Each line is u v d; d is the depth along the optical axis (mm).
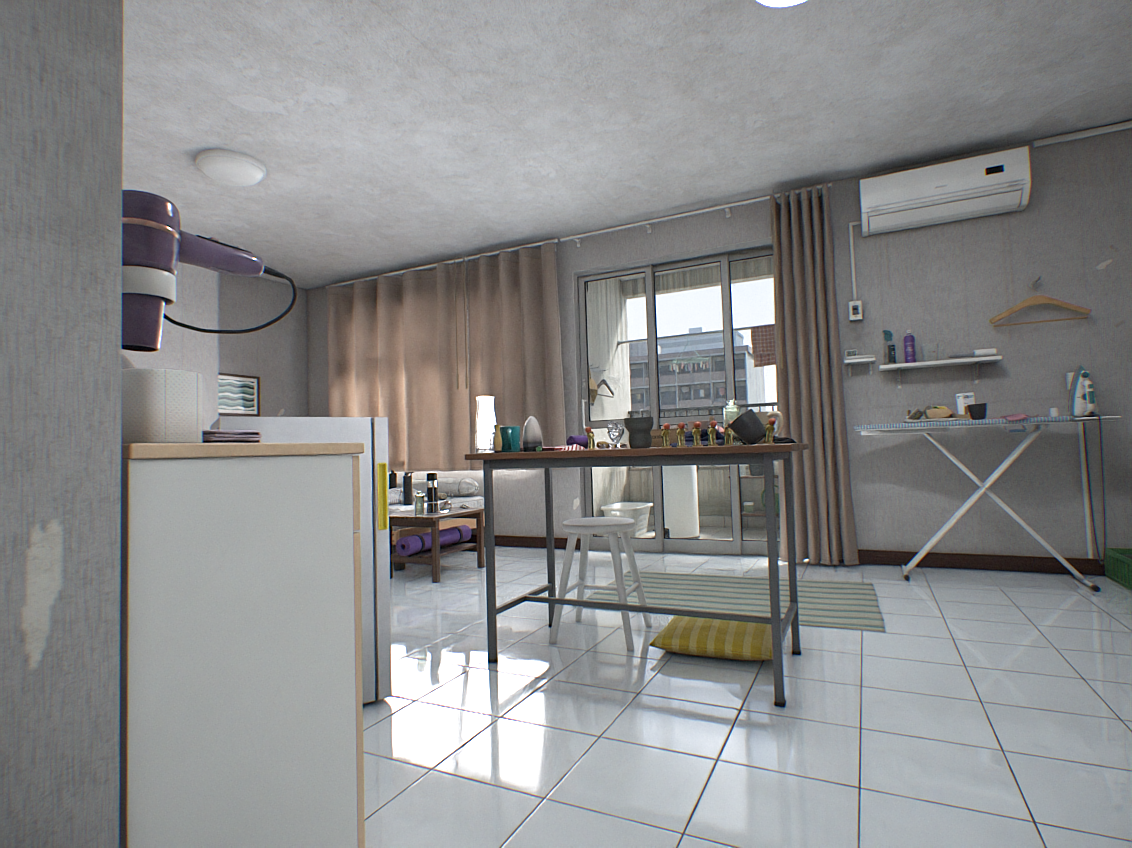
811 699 1745
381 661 1813
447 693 1872
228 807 777
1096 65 2684
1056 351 3271
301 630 889
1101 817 1167
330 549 944
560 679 1958
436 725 1654
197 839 740
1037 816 1176
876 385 3651
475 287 4860
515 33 2361
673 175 3639
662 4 2231
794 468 3643
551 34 2373
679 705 1733
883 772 1349
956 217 3436
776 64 2606
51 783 597
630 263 4385
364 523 1810
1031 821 1162
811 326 3630
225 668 782
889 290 3635
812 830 1155
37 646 592
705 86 2749
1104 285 3190
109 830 639
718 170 3592
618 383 4427
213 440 901
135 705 686
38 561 596
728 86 2754
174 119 2879
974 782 1299
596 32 2370
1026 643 2159
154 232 822
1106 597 2730
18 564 582
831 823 1175
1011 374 3356
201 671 754
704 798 1272
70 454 625
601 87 2731
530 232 4512
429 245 4723
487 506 2155
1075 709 1629
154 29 2277
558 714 1699
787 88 2784
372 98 2760
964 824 1159
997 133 3258
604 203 4022
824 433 3614
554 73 2619
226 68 2517
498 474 4822
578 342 4551
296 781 868
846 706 1692
